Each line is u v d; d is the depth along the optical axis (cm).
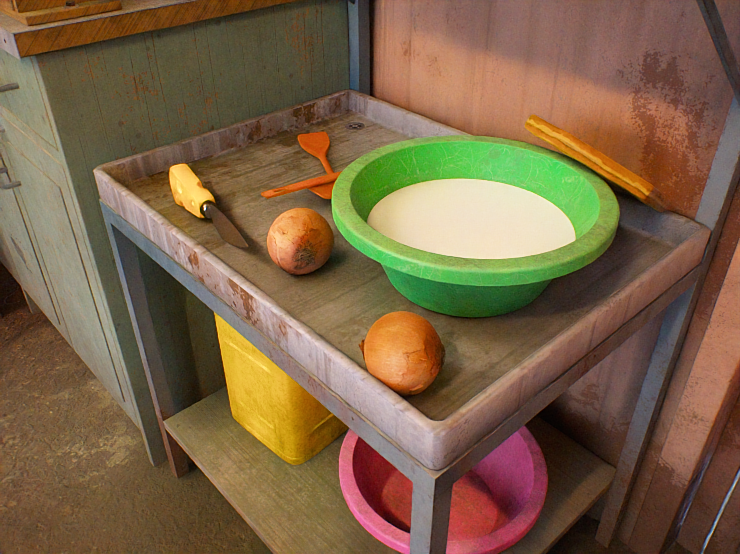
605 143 88.7
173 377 122.3
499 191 80.1
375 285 75.0
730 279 81.8
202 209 82.9
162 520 119.2
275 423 106.0
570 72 88.3
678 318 86.2
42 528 118.0
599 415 108.5
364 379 57.5
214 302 76.4
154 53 94.0
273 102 111.4
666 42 77.0
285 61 109.5
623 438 106.5
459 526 99.4
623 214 84.7
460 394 61.0
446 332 68.2
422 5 101.9
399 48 110.0
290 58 109.9
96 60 89.1
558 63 89.0
